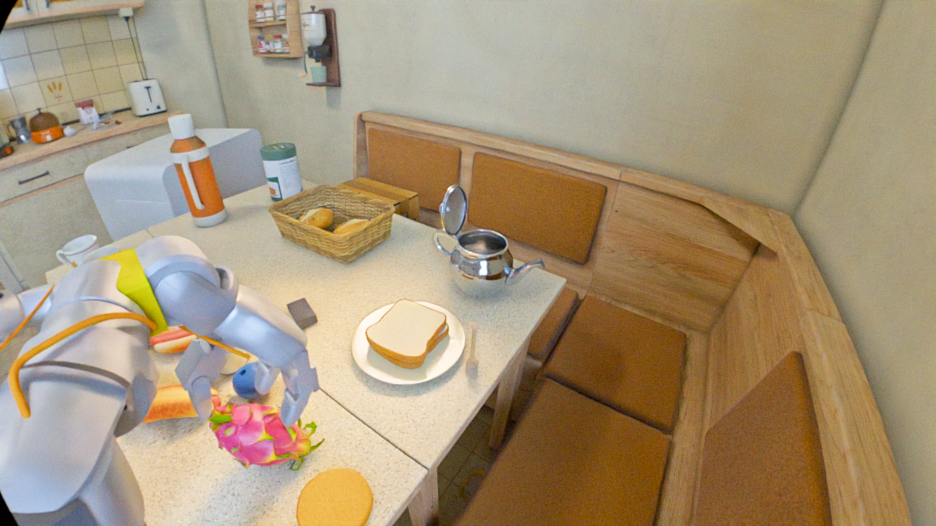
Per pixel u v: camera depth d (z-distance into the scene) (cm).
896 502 23.3
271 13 155.8
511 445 72.8
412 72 134.4
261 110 203.8
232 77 206.3
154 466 35.2
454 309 66.1
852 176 60.3
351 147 173.9
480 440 118.9
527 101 116.3
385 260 77.9
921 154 39.0
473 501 62.4
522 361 89.9
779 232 75.6
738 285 98.7
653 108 96.8
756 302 79.1
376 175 157.3
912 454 26.6
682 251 104.6
